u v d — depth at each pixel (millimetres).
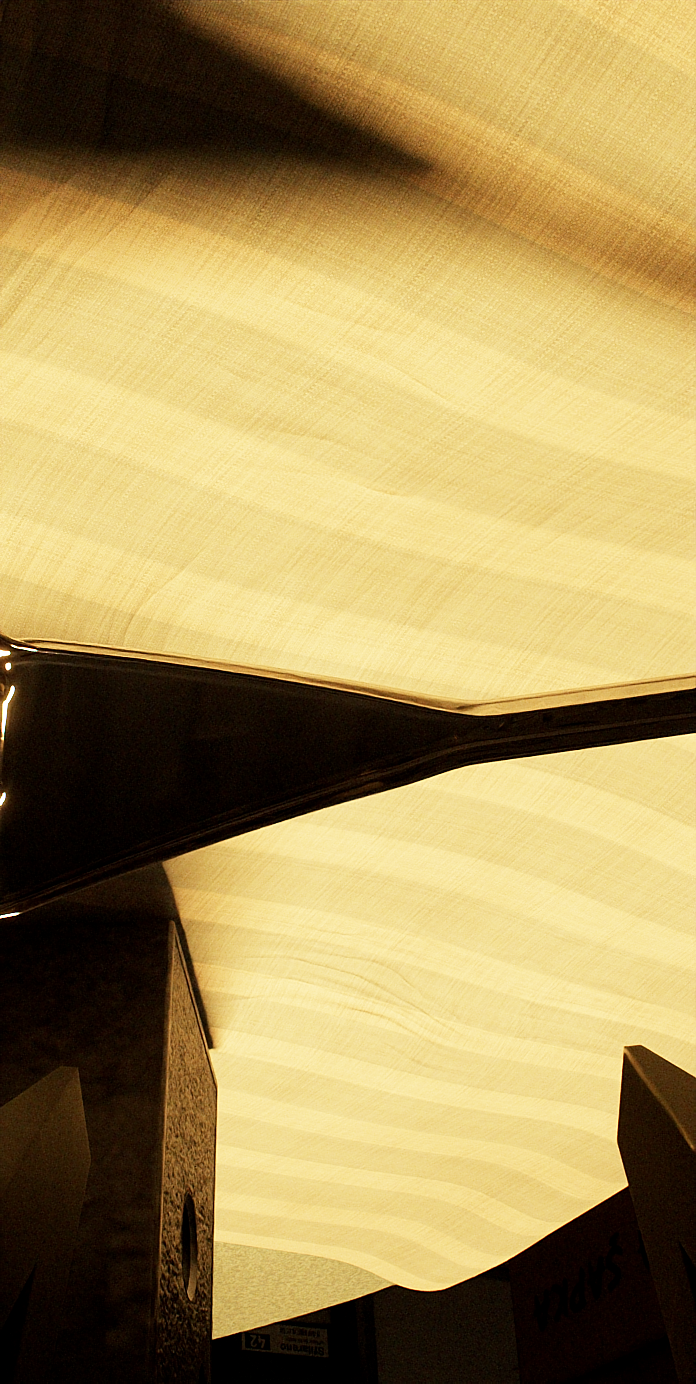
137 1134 339
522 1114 491
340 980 416
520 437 273
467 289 248
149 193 230
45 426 264
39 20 206
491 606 306
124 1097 345
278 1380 2731
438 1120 490
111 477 275
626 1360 1421
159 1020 357
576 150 229
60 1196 126
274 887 379
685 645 319
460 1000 429
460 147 227
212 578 296
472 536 291
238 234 237
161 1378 314
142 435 268
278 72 215
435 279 246
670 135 227
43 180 226
